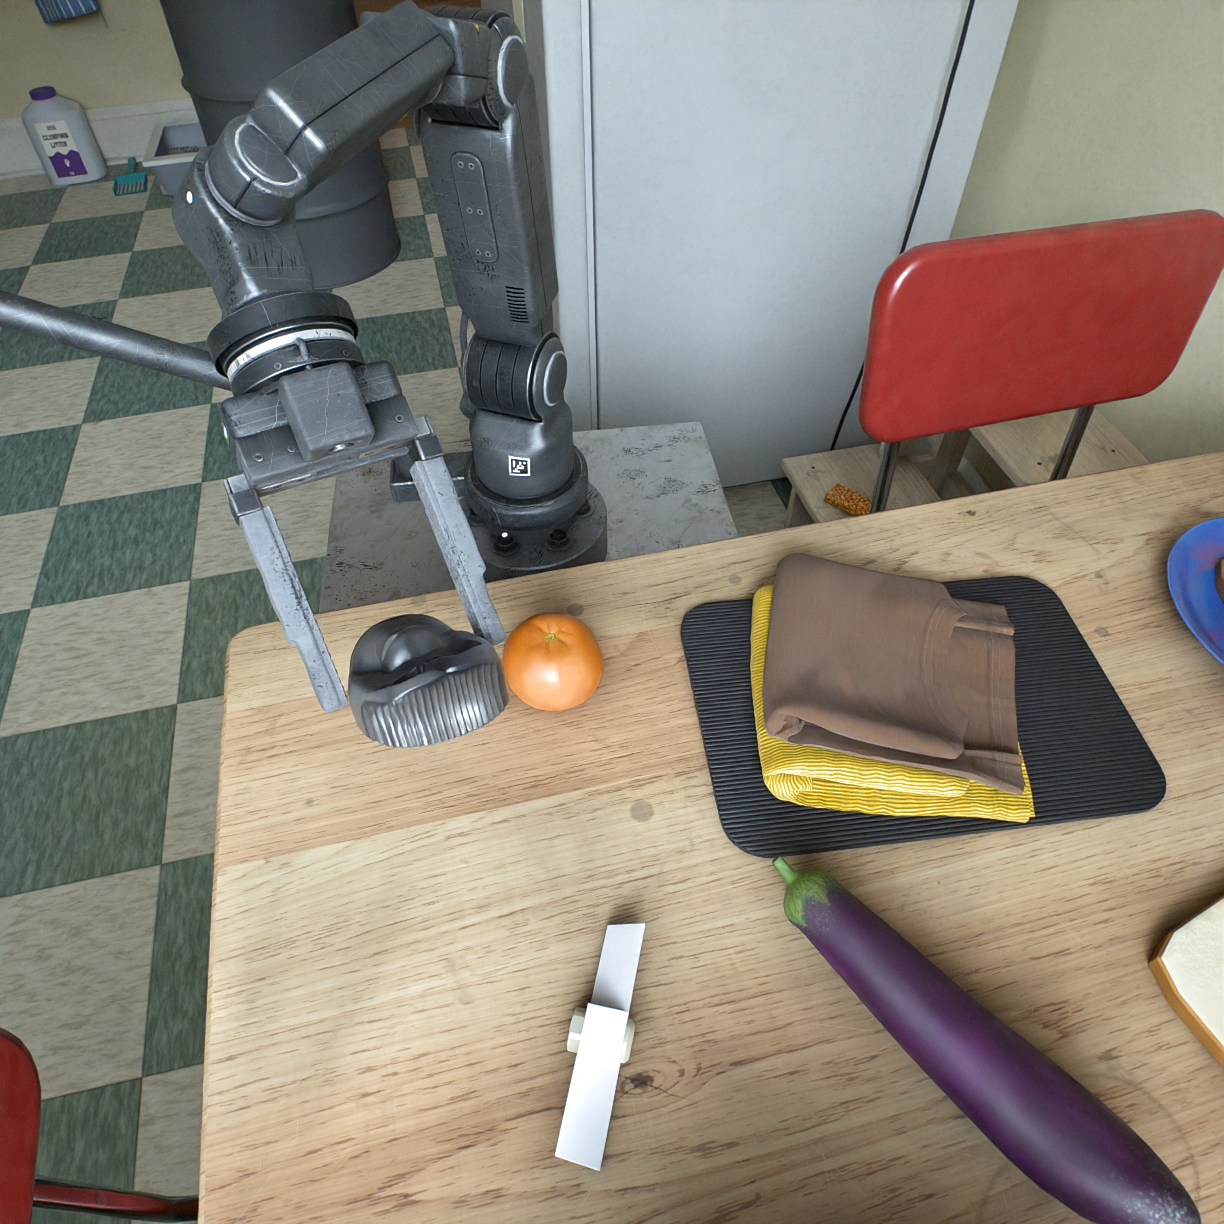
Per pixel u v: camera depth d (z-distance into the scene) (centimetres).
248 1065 40.2
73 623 156.6
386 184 234.6
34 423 197.7
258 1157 37.7
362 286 238.9
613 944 43.1
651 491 89.4
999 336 79.4
